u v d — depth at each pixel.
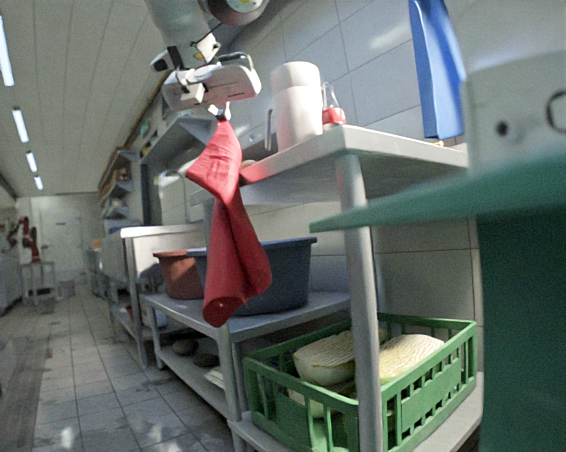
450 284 1.027
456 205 0.090
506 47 0.173
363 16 1.225
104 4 2.071
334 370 0.759
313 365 0.774
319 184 0.714
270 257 1.125
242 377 0.968
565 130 0.141
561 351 0.158
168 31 0.499
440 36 0.926
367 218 0.169
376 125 1.237
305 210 1.614
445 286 1.042
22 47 2.262
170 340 2.432
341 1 1.311
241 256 0.647
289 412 0.666
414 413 0.603
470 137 0.207
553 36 0.138
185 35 0.505
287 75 0.708
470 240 0.965
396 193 1.105
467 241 0.973
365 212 0.171
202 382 1.313
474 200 0.081
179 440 1.061
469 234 0.967
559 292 0.162
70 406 1.297
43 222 7.315
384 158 0.500
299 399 0.780
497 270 0.222
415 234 1.133
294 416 0.652
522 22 0.162
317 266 1.566
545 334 0.173
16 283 4.653
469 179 0.082
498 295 0.222
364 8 1.215
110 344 2.362
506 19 0.173
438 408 0.677
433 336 0.917
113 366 1.869
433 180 0.836
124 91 3.562
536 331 0.181
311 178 0.624
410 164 0.571
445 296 1.043
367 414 0.439
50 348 2.236
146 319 2.063
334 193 0.917
